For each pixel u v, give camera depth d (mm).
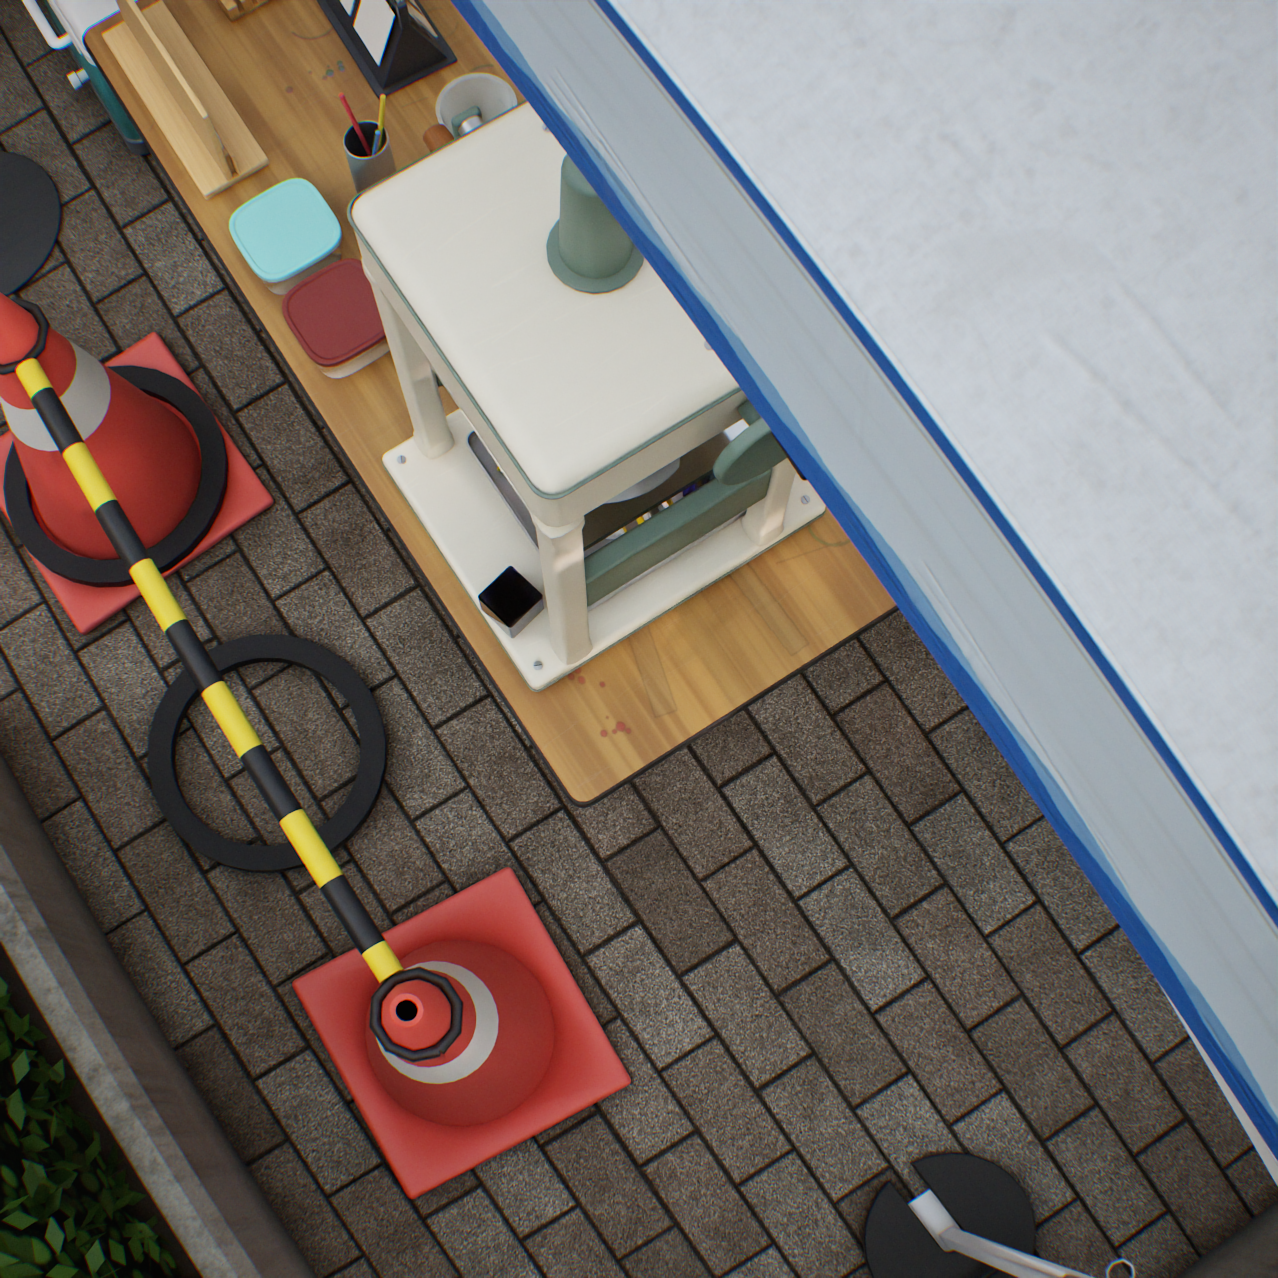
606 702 2025
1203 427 692
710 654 2040
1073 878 2687
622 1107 2600
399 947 2628
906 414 748
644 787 2713
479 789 2708
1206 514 692
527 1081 2513
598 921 2664
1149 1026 2635
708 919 2667
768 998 2640
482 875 2678
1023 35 717
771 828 2700
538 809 2702
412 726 2729
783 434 922
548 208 1495
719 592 2057
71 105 2979
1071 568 710
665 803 2707
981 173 721
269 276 2078
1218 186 691
